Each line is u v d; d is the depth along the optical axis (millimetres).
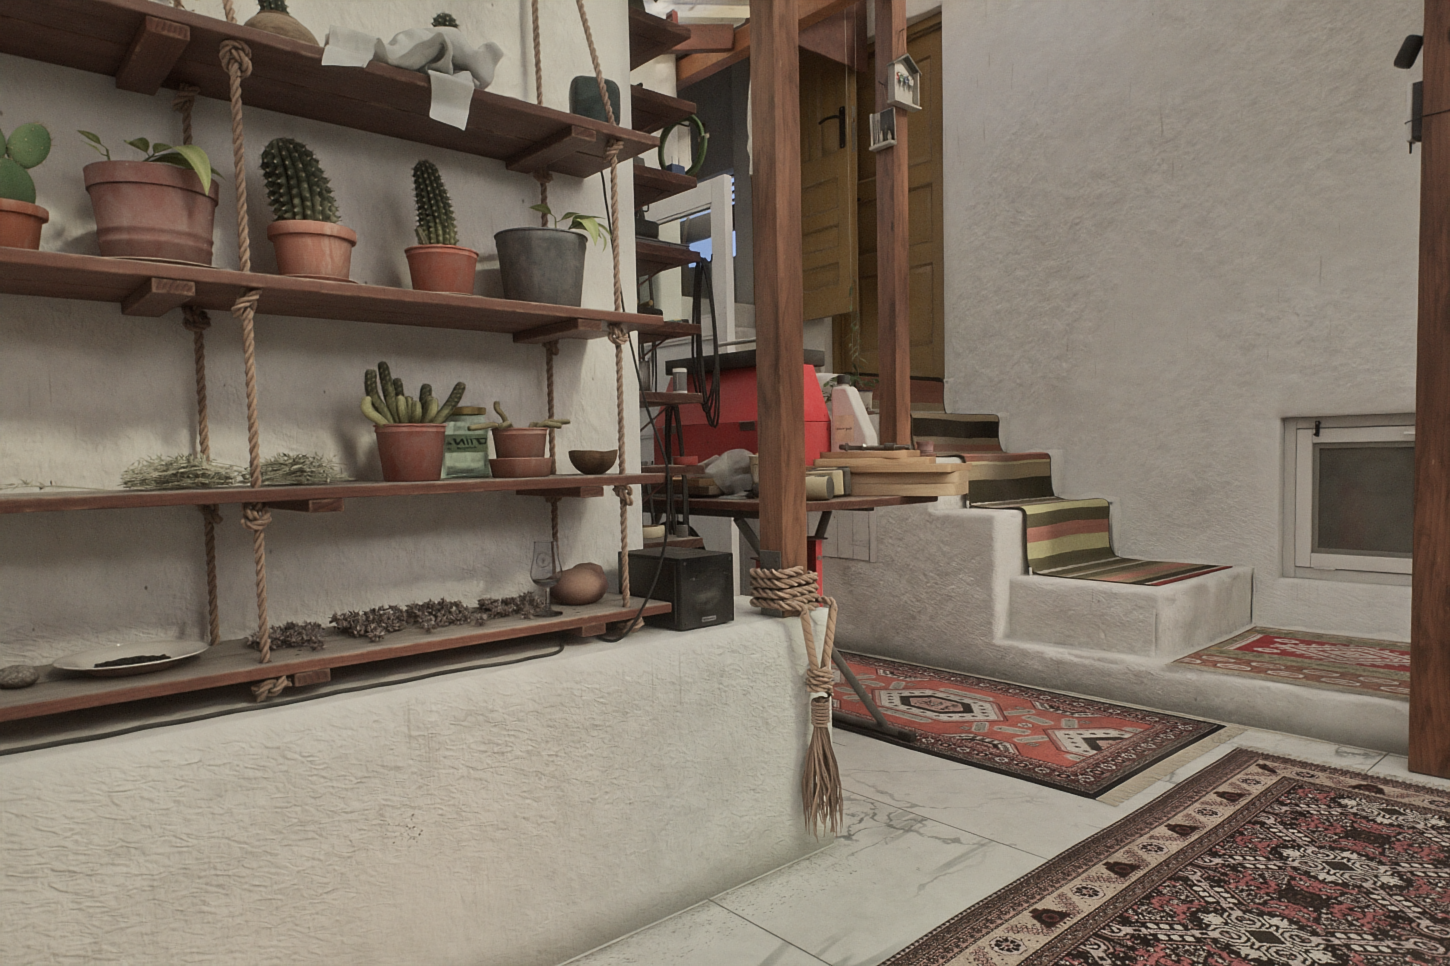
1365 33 3165
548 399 1785
